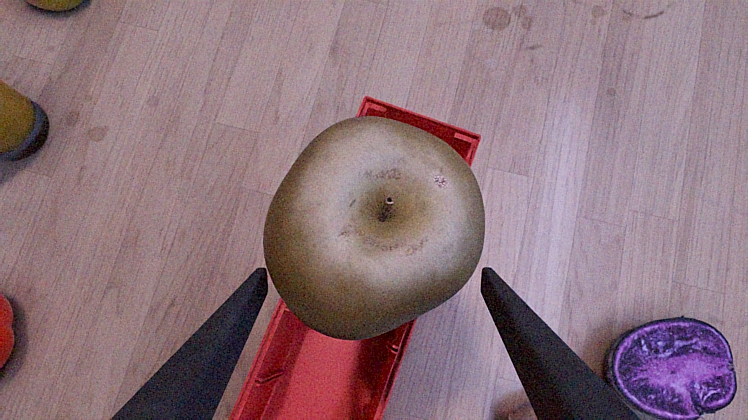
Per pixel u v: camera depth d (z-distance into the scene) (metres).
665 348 0.362
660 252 0.413
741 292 0.404
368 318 0.161
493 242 0.418
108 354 0.403
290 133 0.445
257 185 0.434
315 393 0.390
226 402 0.392
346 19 0.471
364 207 0.168
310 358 0.396
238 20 0.474
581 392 0.109
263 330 0.405
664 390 0.356
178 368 0.119
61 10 0.471
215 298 0.412
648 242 0.415
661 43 0.458
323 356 0.397
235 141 0.444
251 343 0.402
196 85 0.458
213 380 0.124
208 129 0.448
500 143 0.439
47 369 0.401
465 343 0.399
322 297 0.159
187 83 0.459
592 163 0.432
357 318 0.161
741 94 0.445
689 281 0.407
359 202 0.165
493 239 0.418
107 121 0.451
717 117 0.440
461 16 0.470
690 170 0.429
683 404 0.353
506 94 0.450
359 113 0.360
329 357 0.396
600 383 0.113
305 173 0.167
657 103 0.444
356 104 0.450
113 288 0.415
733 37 0.458
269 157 0.440
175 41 0.470
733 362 0.359
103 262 0.421
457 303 0.406
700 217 0.419
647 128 0.439
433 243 0.155
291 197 0.166
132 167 0.440
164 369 0.119
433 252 0.155
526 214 0.423
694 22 0.462
